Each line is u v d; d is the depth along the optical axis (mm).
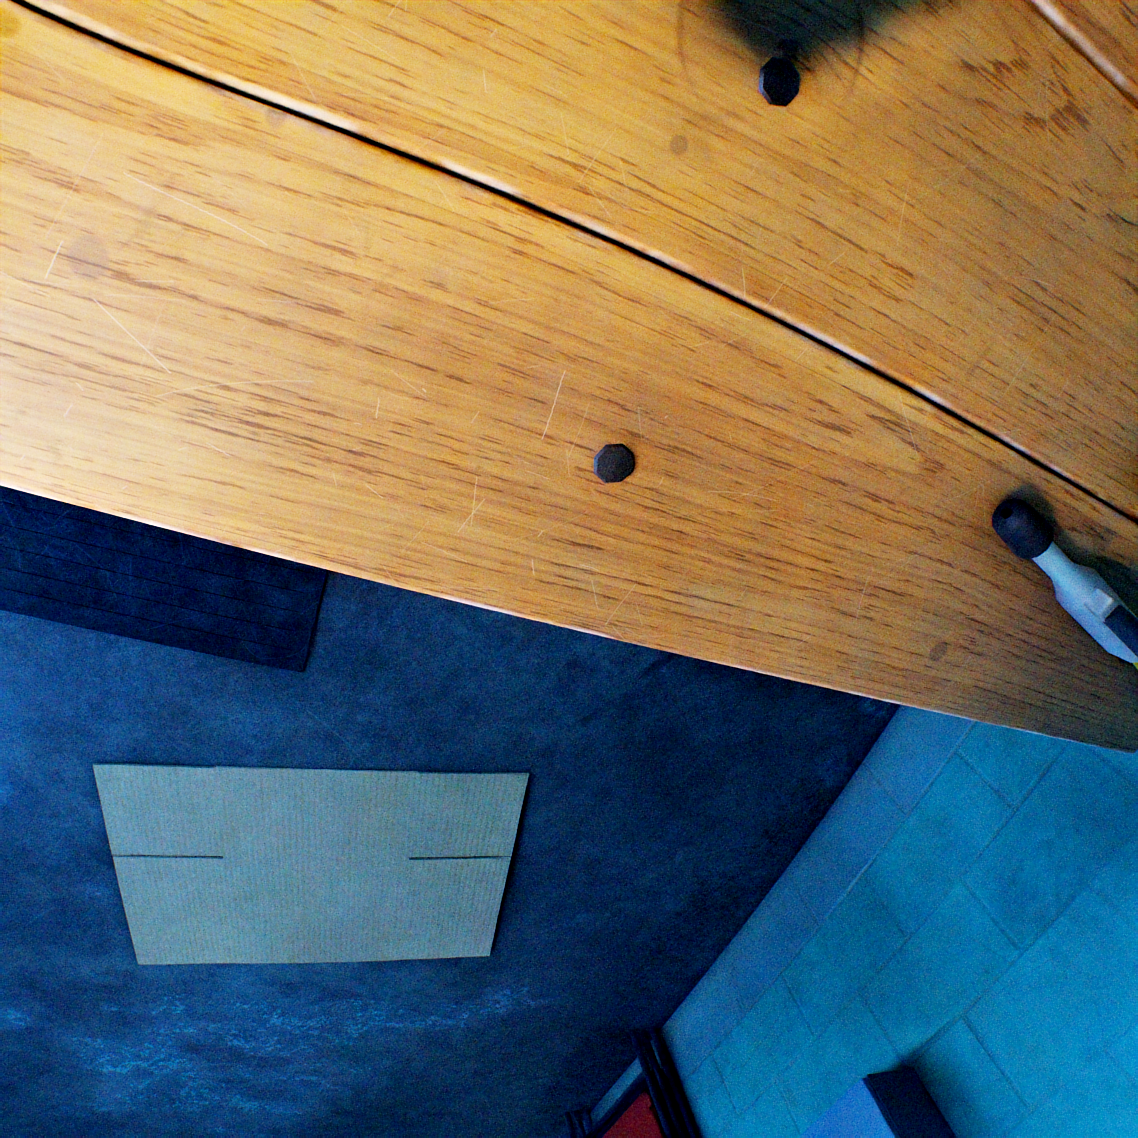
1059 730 409
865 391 267
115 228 185
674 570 284
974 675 360
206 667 1231
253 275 201
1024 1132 1143
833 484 283
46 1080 1672
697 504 272
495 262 216
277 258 201
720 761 1641
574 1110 2372
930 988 1403
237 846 1427
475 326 224
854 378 263
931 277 251
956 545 315
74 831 1325
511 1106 2250
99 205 181
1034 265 258
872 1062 1470
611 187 213
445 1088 2094
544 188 209
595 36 191
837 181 227
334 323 213
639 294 231
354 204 199
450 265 214
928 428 282
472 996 1868
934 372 270
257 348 211
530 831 1603
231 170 186
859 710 1681
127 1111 1813
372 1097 2034
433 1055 1980
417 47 183
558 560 270
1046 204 247
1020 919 1273
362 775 1413
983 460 296
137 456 216
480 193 206
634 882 1779
